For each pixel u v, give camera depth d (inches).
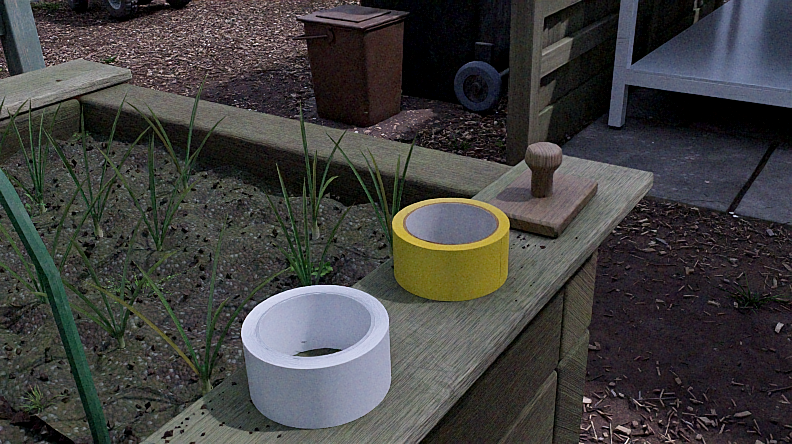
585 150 101.89
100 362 27.76
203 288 31.70
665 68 103.17
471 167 37.02
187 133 44.45
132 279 33.43
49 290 18.44
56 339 28.99
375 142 40.47
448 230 27.57
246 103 125.67
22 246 35.51
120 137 48.44
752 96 96.07
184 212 37.72
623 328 65.58
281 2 200.60
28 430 25.21
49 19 191.50
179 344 28.15
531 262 26.94
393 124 113.26
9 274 34.15
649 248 77.57
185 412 20.42
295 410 19.46
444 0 113.84
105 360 27.82
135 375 26.92
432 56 119.34
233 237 36.14
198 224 37.13
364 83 109.01
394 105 115.91
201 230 36.28
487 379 28.31
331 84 112.47
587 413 56.44
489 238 24.62
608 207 30.66
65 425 24.62
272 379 19.27
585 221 29.63
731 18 128.16
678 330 65.04
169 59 152.00
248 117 44.78
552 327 33.18
